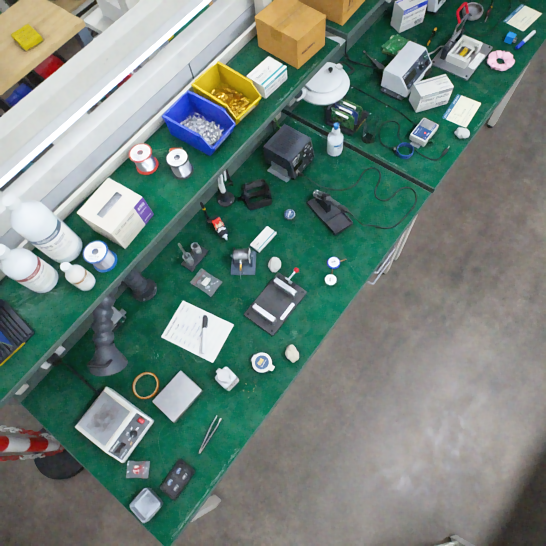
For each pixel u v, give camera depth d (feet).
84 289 3.441
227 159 3.889
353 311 7.417
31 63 3.341
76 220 3.749
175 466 4.303
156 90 4.142
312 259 5.109
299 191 5.484
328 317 4.823
